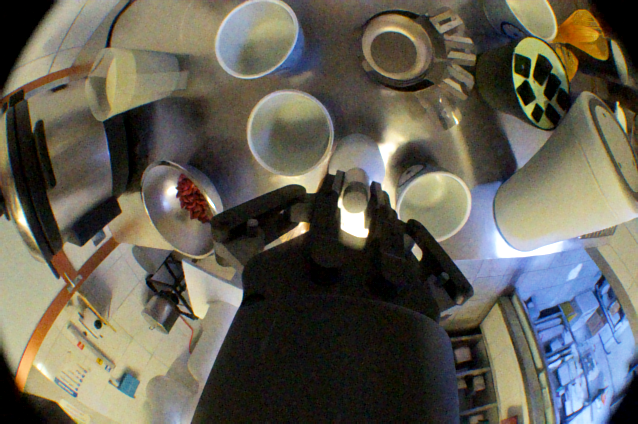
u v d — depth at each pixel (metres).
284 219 0.128
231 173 0.284
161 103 0.232
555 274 1.204
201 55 0.193
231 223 0.086
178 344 1.718
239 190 0.297
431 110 0.158
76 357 0.540
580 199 0.074
